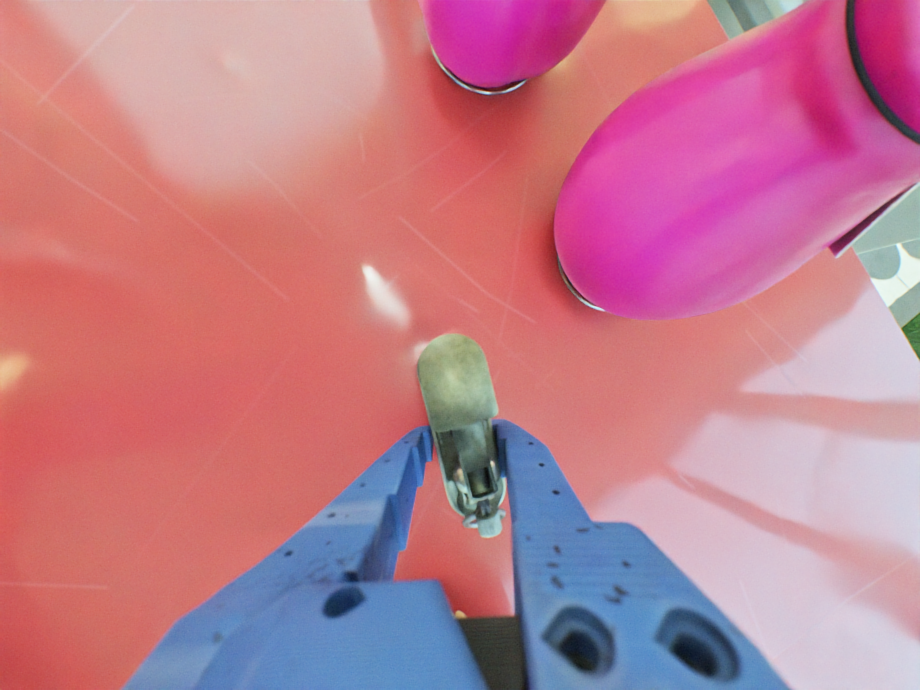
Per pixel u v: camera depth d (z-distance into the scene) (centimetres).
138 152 12.6
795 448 16.6
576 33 11.5
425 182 14.2
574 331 15.0
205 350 12.7
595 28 15.7
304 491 13.1
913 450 17.8
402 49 14.2
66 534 11.8
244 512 12.7
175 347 12.6
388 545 6.4
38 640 11.6
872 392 17.5
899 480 17.6
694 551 15.6
